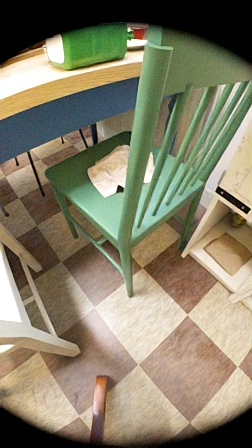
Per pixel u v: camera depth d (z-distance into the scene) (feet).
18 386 2.114
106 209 1.797
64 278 2.955
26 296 2.784
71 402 2.057
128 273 2.064
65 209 2.636
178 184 1.551
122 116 3.743
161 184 1.992
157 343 2.461
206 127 1.074
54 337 1.734
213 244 2.897
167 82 0.560
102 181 1.993
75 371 2.260
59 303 2.741
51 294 2.812
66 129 1.579
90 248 3.253
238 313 2.659
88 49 1.171
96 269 3.042
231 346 2.414
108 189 1.934
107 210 1.790
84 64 1.260
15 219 3.595
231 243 2.914
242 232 3.073
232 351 2.377
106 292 2.840
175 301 2.772
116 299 2.785
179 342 2.464
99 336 2.505
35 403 2.016
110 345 2.445
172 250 3.242
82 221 3.573
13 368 2.233
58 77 1.157
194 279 2.959
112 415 1.990
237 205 1.703
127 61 1.398
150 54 0.456
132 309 2.708
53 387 2.143
